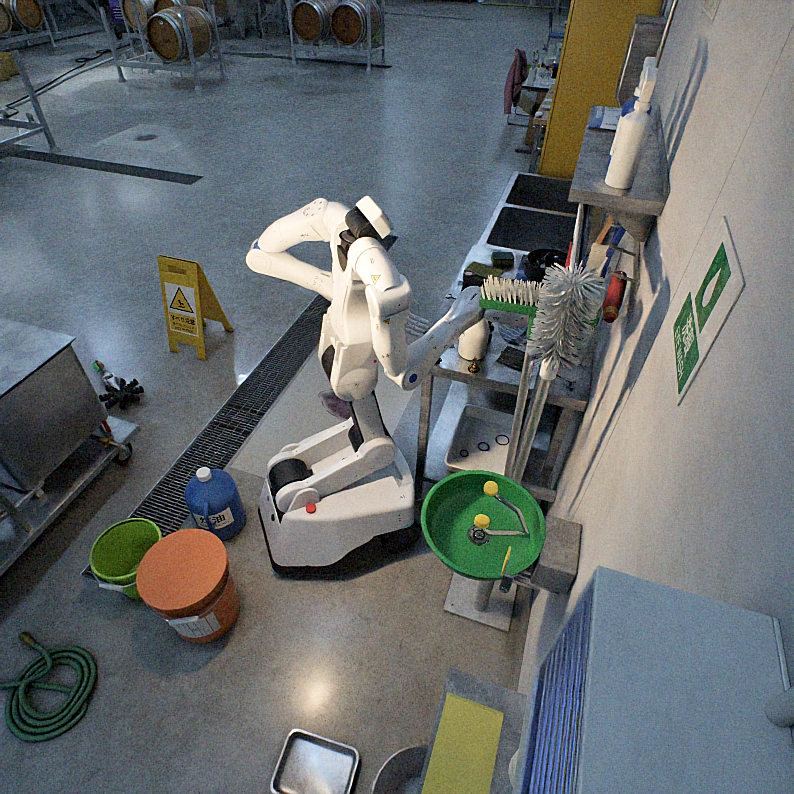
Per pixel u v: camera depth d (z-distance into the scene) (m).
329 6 8.866
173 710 1.787
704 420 0.627
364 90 8.053
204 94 7.773
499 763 0.797
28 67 9.124
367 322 1.587
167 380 3.041
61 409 2.173
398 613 2.056
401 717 1.786
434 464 2.353
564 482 1.816
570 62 2.900
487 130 6.649
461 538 1.306
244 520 2.327
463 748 0.806
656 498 0.738
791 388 0.440
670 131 1.407
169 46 7.630
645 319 1.131
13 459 2.012
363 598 2.098
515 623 2.025
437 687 1.859
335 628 2.008
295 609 2.060
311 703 1.814
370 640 1.977
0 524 2.100
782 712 0.314
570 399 1.722
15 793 1.600
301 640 1.972
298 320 3.520
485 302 1.265
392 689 1.852
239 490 2.477
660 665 0.350
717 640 0.362
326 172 5.482
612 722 0.324
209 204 4.852
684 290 0.867
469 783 0.773
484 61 9.848
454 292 2.184
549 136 3.189
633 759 0.310
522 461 1.393
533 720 0.531
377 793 1.475
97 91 7.878
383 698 1.830
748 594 0.425
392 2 16.456
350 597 2.101
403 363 1.436
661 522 0.690
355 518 1.960
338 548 2.021
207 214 4.693
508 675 1.875
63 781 1.628
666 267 1.048
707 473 0.577
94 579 2.143
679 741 0.317
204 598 1.716
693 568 0.549
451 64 9.587
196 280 2.920
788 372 0.452
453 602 2.079
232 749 1.706
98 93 7.790
